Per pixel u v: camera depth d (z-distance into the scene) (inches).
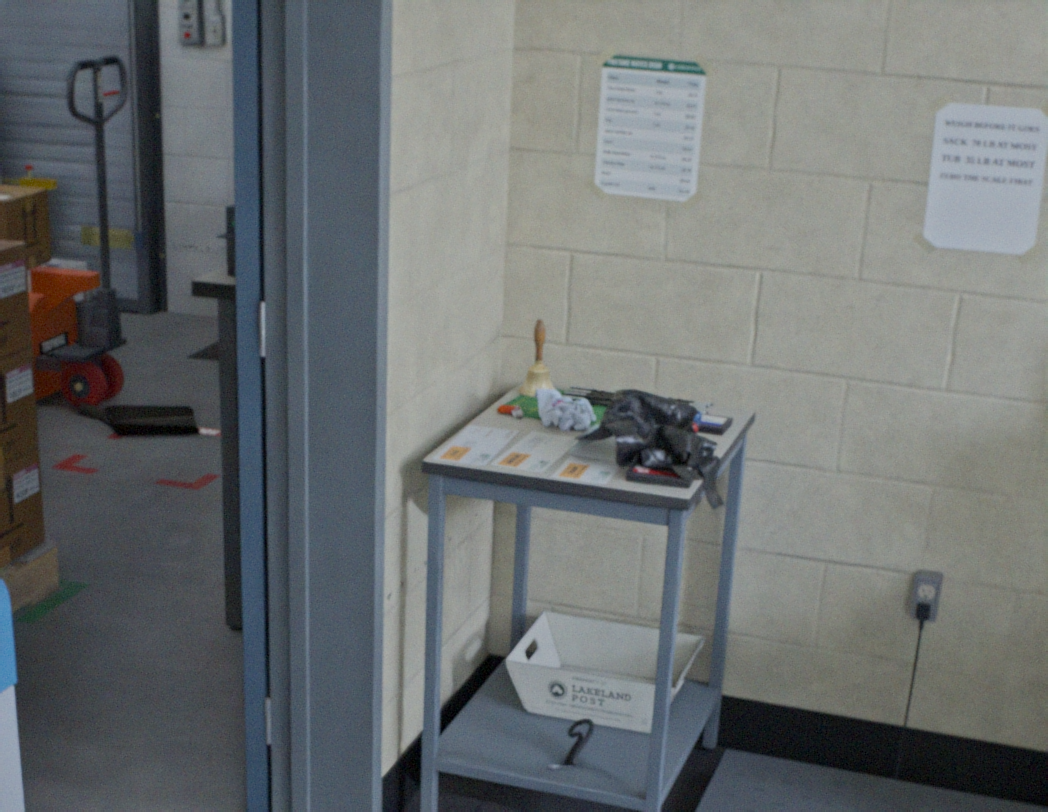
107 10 285.44
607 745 144.51
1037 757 148.70
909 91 131.97
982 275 135.34
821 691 153.74
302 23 115.86
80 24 287.63
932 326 138.24
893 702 151.73
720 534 151.45
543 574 158.95
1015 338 136.29
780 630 152.90
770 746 157.28
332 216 121.06
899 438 142.67
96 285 245.32
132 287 302.47
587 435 130.59
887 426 142.64
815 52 133.29
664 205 142.11
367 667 134.31
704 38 135.82
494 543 159.49
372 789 138.58
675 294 144.67
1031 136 130.06
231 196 292.73
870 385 141.84
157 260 301.39
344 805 140.10
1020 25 127.34
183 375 267.93
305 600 133.36
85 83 291.71
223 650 175.62
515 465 130.45
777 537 149.71
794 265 140.27
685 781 152.89
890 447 143.22
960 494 142.64
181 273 301.66
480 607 159.04
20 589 181.83
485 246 143.37
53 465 227.29
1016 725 148.53
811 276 140.13
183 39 282.18
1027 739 148.65
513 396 147.48
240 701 165.17
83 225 301.32
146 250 297.88
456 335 140.38
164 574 193.71
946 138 132.31
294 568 132.60
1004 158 131.36
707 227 141.57
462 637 155.47
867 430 143.36
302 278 123.12
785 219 139.10
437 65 126.41
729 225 140.87
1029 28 127.20
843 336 141.08
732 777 147.06
